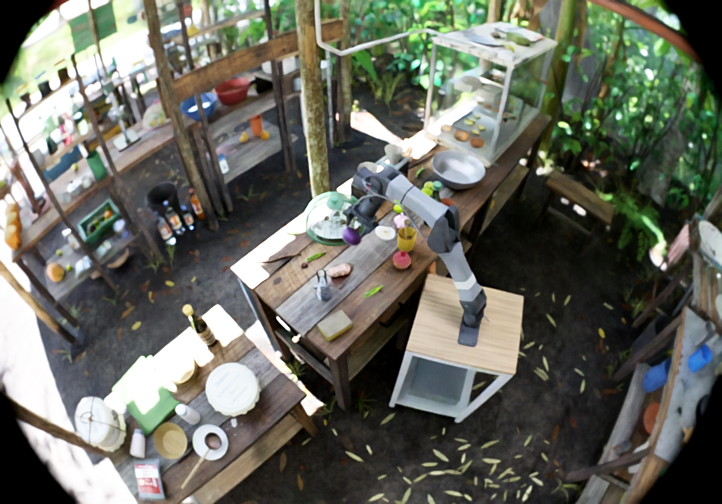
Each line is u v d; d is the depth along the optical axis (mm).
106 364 1802
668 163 2393
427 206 1007
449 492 1396
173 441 938
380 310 1193
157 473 831
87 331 1947
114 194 1856
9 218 1349
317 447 1593
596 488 1045
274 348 1858
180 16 1532
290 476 1473
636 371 1450
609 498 979
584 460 1391
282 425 1409
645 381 1366
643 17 1237
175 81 1741
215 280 2303
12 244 1302
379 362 1933
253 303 1502
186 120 2151
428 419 1694
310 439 1623
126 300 2157
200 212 2643
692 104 1829
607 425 1511
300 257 1346
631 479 1020
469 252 2058
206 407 1046
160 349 1928
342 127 3260
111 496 1183
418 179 1653
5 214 1409
